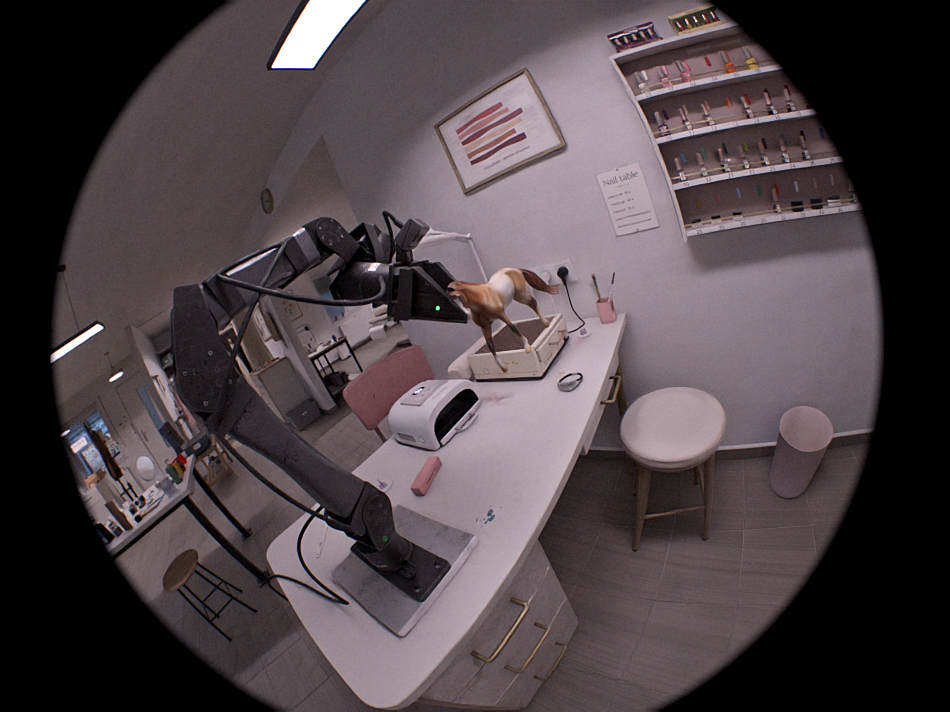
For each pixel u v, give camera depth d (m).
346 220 4.609
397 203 1.311
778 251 0.531
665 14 0.355
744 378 0.758
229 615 0.813
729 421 0.848
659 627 0.476
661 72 0.470
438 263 0.460
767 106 0.338
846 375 0.440
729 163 0.517
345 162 1.368
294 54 0.470
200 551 1.394
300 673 0.546
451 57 0.800
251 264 0.267
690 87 0.437
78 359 1.506
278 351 3.789
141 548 1.406
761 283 0.611
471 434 0.671
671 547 0.725
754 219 0.509
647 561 0.729
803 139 0.298
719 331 0.769
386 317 4.827
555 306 1.116
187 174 1.129
